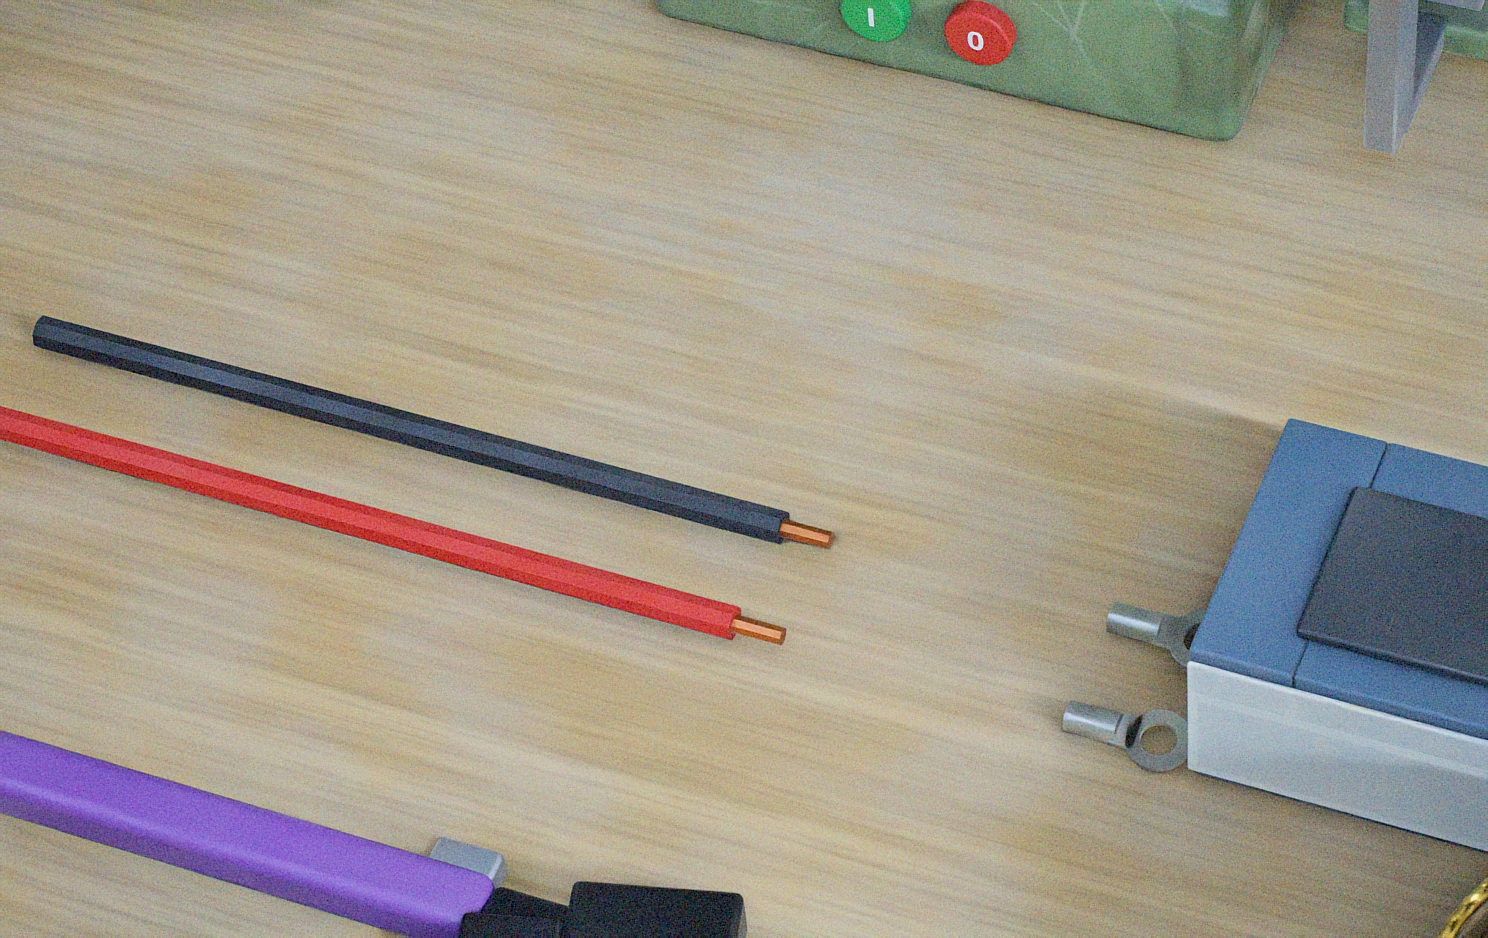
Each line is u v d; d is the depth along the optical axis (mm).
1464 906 868
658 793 984
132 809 976
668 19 1147
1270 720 945
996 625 1007
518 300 1086
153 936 970
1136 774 976
